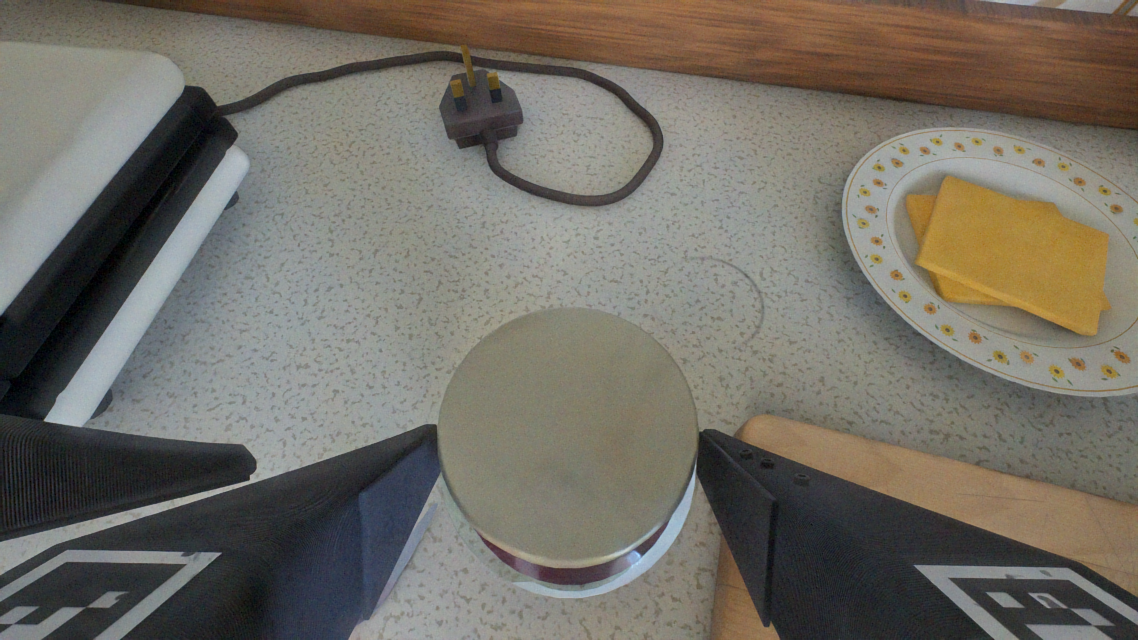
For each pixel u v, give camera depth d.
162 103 0.224
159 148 0.224
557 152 0.312
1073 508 0.187
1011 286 0.239
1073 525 0.184
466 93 0.305
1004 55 0.293
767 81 0.339
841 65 0.319
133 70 0.216
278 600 0.057
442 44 0.369
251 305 0.258
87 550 0.056
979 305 0.246
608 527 0.098
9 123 0.199
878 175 0.276
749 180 0.298
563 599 0.191
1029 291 0.238
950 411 0.226
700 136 0.317
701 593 0.191
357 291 0.262
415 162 0.308
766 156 0.308
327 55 0.364
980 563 0.057
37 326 0.185
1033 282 0.240
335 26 0.374
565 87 0.343
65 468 0.073
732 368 0.238
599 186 0.297
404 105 0.335
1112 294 0.245
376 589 0.083
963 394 0.230
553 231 0.280
